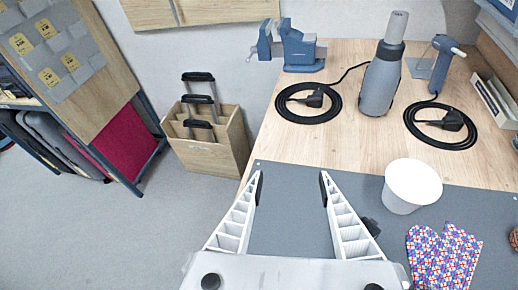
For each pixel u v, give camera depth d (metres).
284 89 0.697
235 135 1.358
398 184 0.359
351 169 0.480
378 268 0.063
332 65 0.761
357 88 0.659
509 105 0.509
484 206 0.373
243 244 0.110
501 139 0.463
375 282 0.059
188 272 0.068
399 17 0.396
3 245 1.495
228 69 1.195
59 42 0.920
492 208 0.367
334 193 0.147
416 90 0.616
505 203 0.367
